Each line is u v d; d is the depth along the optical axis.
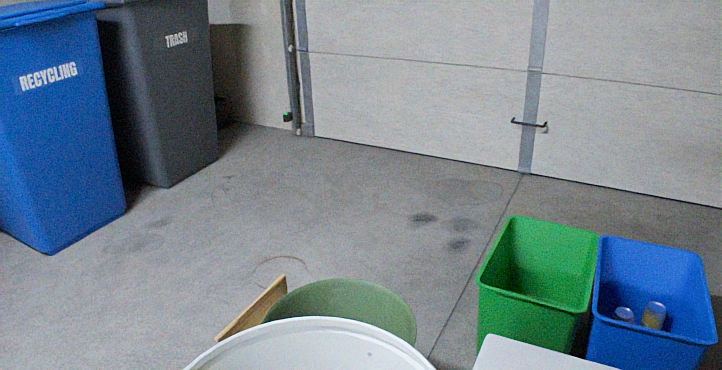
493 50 2.417
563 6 2.183
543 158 2.524
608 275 1.567
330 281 1.207
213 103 2.734
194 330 1.634
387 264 1.940
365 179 2.610
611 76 2.206
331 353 0.376
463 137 2.688
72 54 1.902
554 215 2.223
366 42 2.724
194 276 1.902
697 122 2.109
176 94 2.464
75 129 1.997
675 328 1.456
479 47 2.444
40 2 2.021
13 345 1.563
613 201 2.317
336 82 2.923
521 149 2.557
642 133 2.243
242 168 2.784
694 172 2.198
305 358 0.378
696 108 2.088
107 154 2.167
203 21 2.517
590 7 2.131
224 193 2.519
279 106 3.270
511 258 1.715
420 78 2.663
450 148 2.752
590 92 2.282
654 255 1.477
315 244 2.080
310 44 2.898
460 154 2.738
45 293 1.815
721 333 1.517
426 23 2.520
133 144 2.487
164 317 1.693
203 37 2.545
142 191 2.569
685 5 1.949
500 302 1.340
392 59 2.692
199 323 1.664
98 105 2.067
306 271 1.915
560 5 2.187
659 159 2.252
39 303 1.762
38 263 1.996
